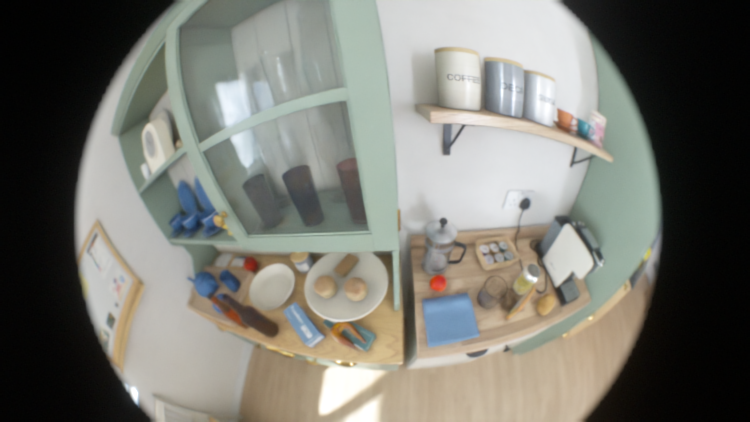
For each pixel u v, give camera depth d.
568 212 0.544
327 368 1.057
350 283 0.507
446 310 0.491
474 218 0.637
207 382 0.555
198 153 0.238
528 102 0.260
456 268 0.613
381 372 1.007
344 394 0.891
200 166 0.258
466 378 0.839
